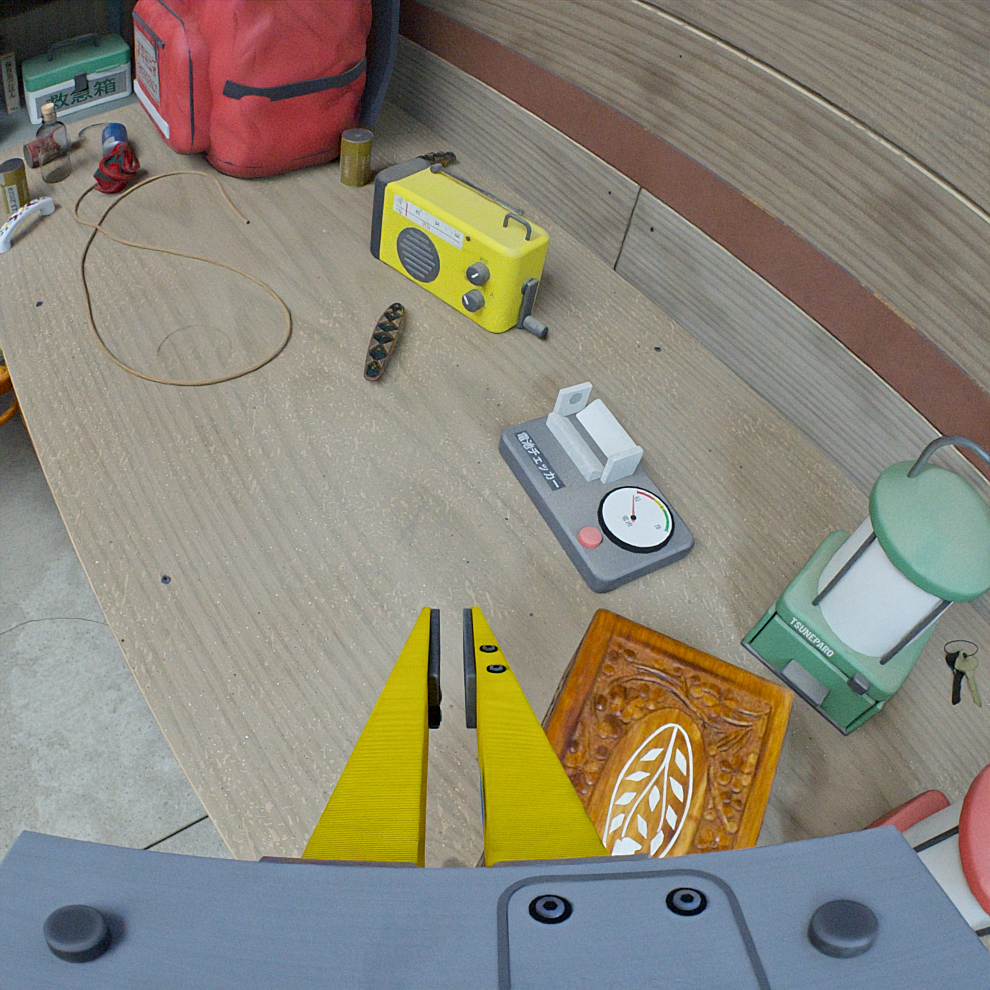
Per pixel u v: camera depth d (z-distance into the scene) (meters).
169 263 0.717
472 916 0.059
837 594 0.472
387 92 1.003
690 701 0.411
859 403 0.634
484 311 0.695
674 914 0.059
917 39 0.437
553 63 0.743
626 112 0.701
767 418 0.696
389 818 0.097
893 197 0.522
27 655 1.245
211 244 0.743
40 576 1.346
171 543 0.529
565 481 0.586
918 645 0.484
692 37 0.598
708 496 0.627
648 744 0.392
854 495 0.654
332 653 0.498
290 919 0.058
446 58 0.868
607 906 0.060
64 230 0.736
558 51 0.729
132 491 0.551
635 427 0.663
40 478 1.480
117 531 0.528
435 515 0.577
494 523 0.580
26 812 1.073
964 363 0.531
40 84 1.384
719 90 0.605
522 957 0.054
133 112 0.916
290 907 0.059
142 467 0.565
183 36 0.663
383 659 0.501
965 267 0.497
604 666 0.418
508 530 0.578
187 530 0.538
